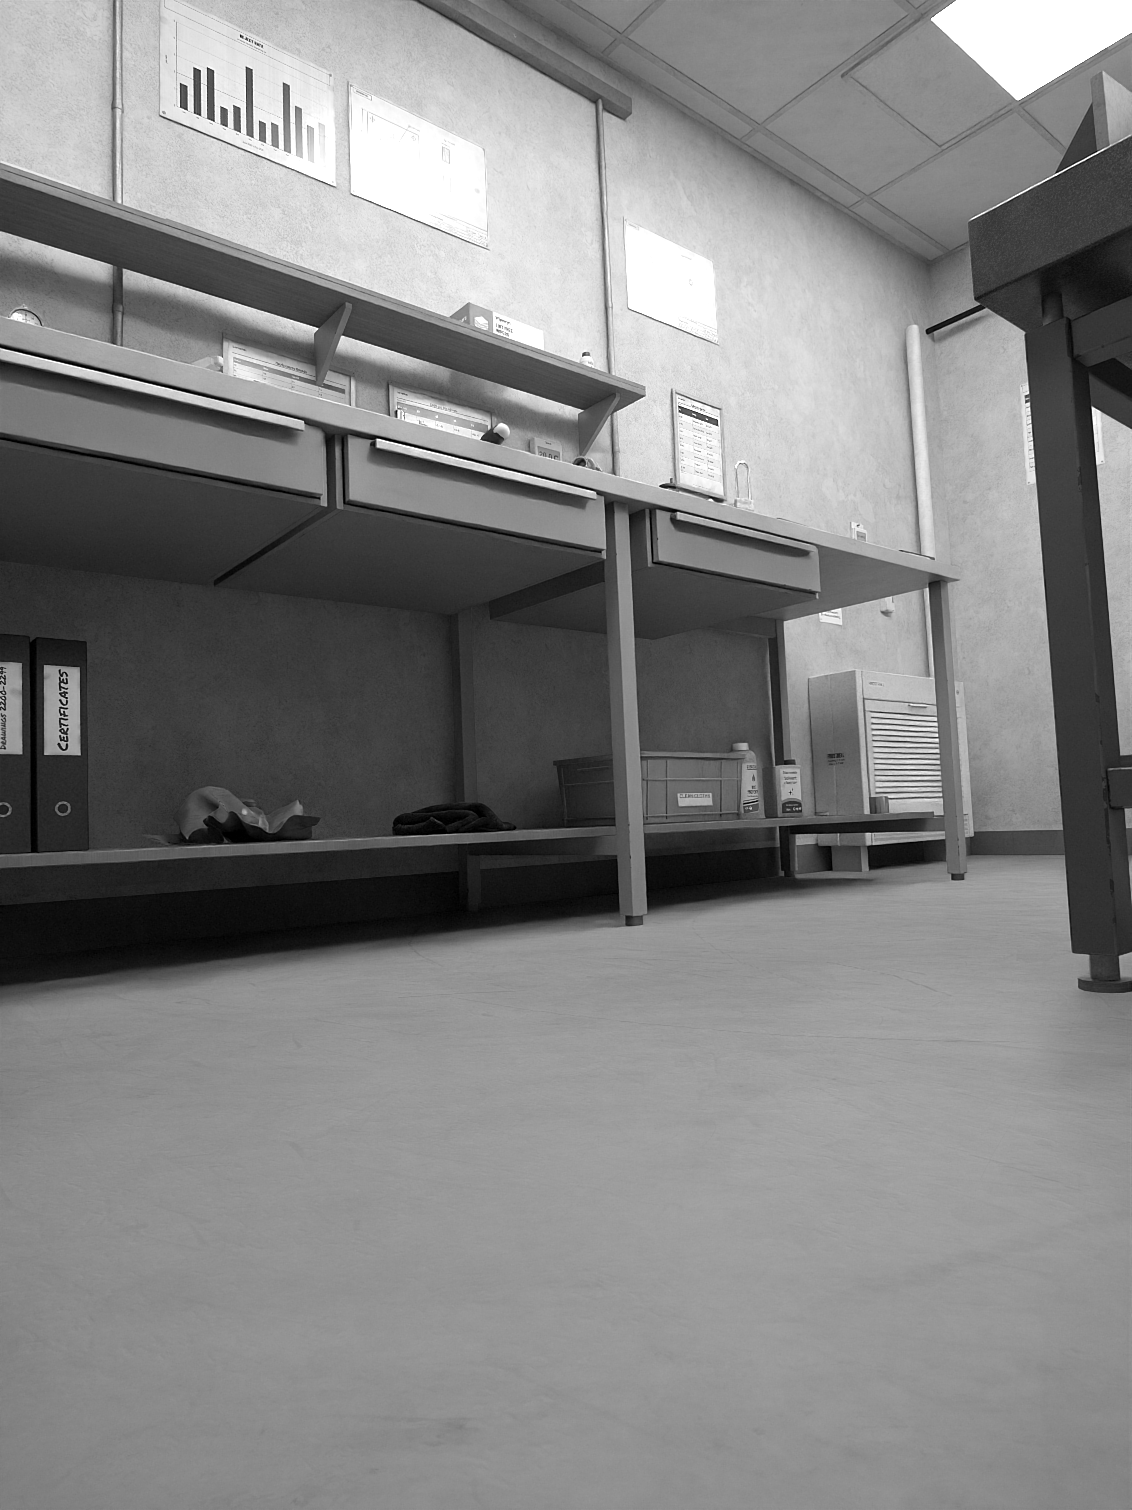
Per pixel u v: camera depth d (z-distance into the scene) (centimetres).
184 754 202.0
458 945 170.8
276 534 167.4
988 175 361.4
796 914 198.7
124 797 193.8
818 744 336.5
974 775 402.2
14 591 184.0
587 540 186.9
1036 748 382.1
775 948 149.9
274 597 217.3
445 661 245.0
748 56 299.7
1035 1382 34.5
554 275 278.9
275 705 215.5
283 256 225.0
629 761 191.9
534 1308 41.5
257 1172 59.8
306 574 194.1
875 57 300.4
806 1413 33.4
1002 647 393.3
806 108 323.2
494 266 265.0
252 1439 33.2
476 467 168.6
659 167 311.8
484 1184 56.3
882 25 289.4
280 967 151.9
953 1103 67.7
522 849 218.8
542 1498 29.7
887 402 388.9
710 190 327.5
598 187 293.2
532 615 241.4
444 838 173.8
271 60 226.3
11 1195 57.3
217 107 216.9
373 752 230.1
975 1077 73.9
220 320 214.1
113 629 194.9
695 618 253.4
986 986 110.8
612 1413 33.9
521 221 272.5
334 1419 34.1
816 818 243.7
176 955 172.8
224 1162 61.8
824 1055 82.8
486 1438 32.7
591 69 295.3
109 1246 49.6
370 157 241.7
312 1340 39.6
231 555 178.6
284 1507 29.7
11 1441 33.4
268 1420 34.2
